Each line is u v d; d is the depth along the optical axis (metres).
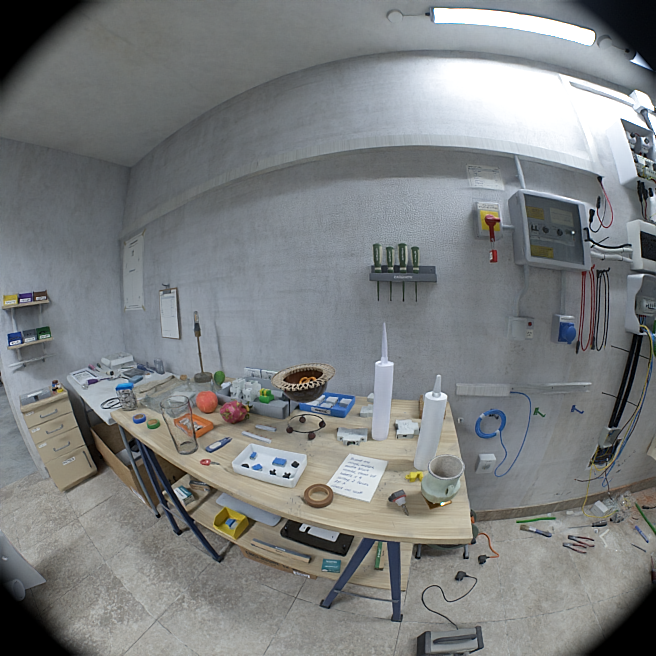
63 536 0.426
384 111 0.747
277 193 0.972
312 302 1.002
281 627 0.422
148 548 0.645
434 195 0.773
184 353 1.328
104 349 1.445
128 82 0.510
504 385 0.780
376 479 0.476
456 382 0.862
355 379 0.996
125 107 0.679
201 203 1.123
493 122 0.598
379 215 0.857
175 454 0.518
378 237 0.874
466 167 0.699
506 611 0.326
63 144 0.644
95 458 1.155
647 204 0.342
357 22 0.459
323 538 0.667
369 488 0.448
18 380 0.662
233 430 0.686
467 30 0.377
